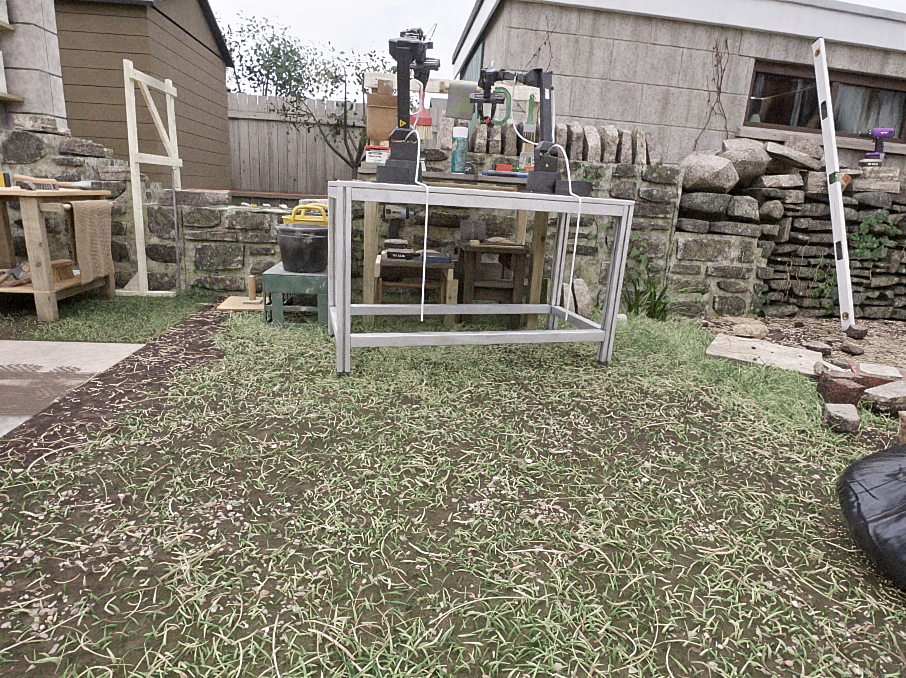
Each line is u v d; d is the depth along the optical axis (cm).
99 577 77.0
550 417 144.3
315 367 173.7
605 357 193.3
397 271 265.4
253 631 69.7
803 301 312.8
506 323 248.3
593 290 290.3
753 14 299.8
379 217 270.6
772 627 75.9
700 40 305.0
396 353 193.6
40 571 77.1
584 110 309.5
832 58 316.1
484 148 272.6
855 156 336.7
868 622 77.5
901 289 326.7
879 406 160.9
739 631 73.7
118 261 260.4
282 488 103.7
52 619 69.0
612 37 299.4
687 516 102.7
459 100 234.6
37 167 245.9
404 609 75.6
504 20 295.8
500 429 136.7
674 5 293.7
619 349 217.8
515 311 226.0
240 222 262.0
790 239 303.8
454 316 231.7
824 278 315.8
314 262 213.4
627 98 310.2
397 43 155.8
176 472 105.0
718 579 85.1
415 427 134.1
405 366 176.7
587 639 72.2
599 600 79.9
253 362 173.2
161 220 257.3
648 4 292.1
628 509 104.0
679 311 294.4
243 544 85.6
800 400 167.5
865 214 305.8
